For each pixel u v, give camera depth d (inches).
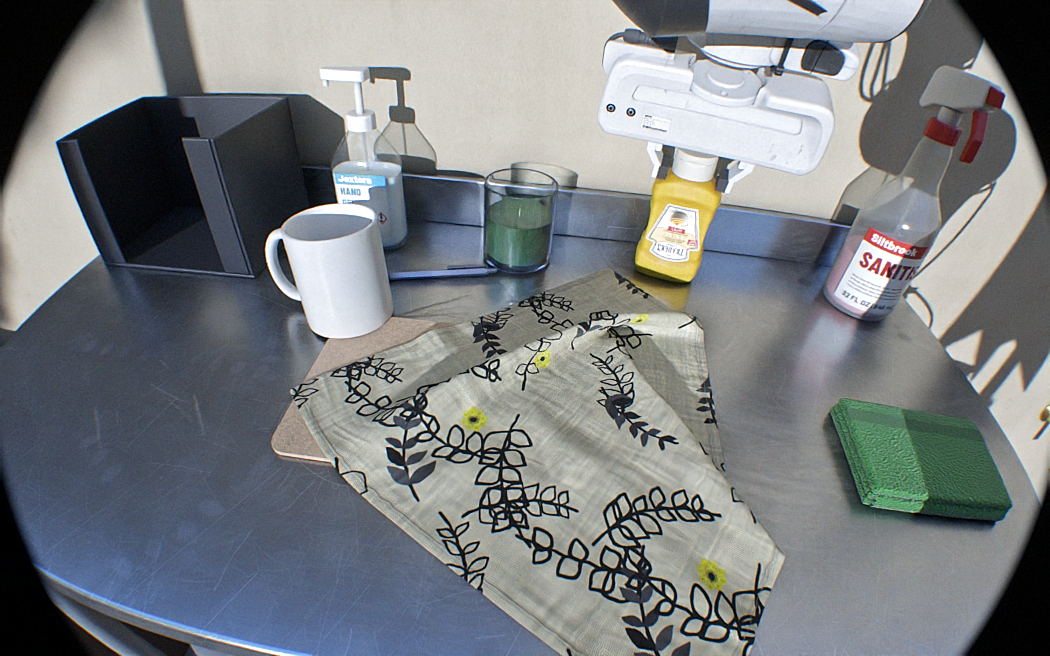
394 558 10.98
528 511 12.11
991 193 20.43
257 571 10.37
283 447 12.85
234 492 11.83
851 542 11.92
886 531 12.19
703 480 12.85
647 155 21.39
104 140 17.78
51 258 27.81
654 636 9.97
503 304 18.91
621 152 21.41
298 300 18.15
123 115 18.56
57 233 26.44
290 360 15.66
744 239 22.99
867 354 18.21
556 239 23.29
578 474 12.79
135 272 18.83
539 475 12.77
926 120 18.85
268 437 13.26
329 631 9.58
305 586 10.25
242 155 16.98
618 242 23.52
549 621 10.12
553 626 10.04
